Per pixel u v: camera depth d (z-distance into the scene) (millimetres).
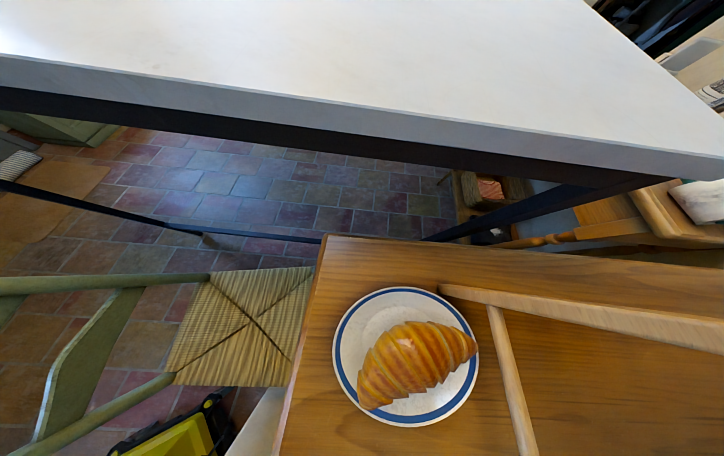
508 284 223
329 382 167
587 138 107
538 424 167
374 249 228
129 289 313
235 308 442
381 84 111
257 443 397
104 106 128
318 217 1049
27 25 105
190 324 417
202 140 1224
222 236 950
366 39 137
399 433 156
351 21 149
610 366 194
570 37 180
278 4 150
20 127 981
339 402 162
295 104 104
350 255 222
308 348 177
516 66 140
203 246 919
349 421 157
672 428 175
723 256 413
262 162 1190
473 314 204
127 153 1124
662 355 203
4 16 107
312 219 1041
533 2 223
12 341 698
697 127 123
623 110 124
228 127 136
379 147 141
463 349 149
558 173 151
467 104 110
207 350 403
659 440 170
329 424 155
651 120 122
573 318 95
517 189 891
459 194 969
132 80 99
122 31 111
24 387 648
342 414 158
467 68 131
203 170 1121
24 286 213
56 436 234
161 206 993
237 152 1206
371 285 208
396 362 135
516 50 153
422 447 154
